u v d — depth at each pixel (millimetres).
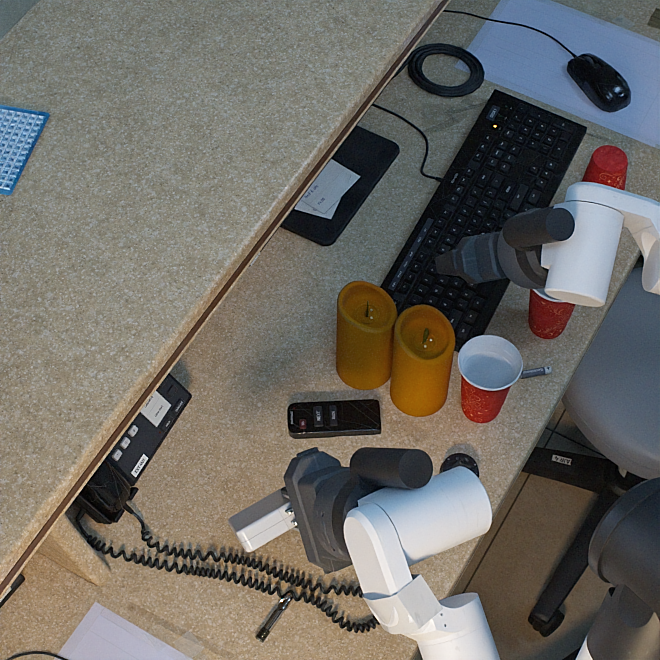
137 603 1585
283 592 1593
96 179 1425
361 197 1908
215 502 1659
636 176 1946
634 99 2030
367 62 1519
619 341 2070
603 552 1018
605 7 2144
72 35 1547
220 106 1482
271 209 1404
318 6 1570
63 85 1502
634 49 2090
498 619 2392
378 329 1639
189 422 1722
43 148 1450
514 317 1809
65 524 1531
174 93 1494
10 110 1475
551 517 2503
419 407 1704
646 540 991
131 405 1290
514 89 2040
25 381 1287
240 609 1581
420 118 2008
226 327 1802
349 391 1746
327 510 1246
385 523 1141
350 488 1227
